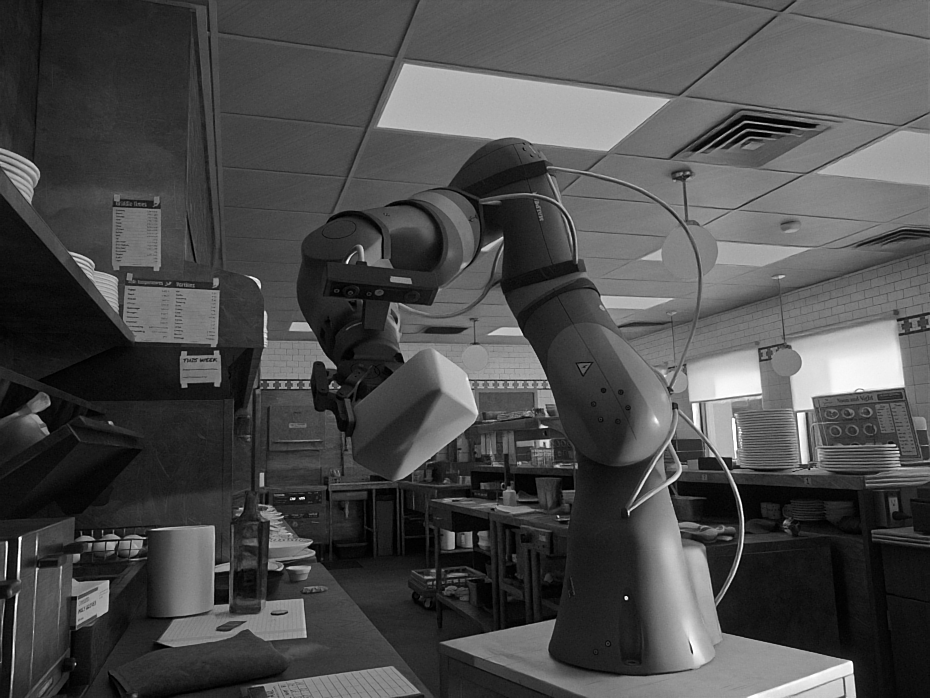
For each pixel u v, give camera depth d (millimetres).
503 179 1141
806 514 2969
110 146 2306
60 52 2303
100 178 2283
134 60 2367
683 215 4827
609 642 994
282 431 8611
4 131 1956
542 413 4432
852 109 3359
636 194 4401
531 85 3051
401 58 2802
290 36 2641
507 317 8312
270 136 3457
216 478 2227
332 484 8633
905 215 4959
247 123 3316
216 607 1632
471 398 689
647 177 4128
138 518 2146
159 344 2263
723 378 8289
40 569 901
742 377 7979
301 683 1049
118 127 2322
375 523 8734
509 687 1017
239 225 4756
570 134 3537
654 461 1063
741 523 1121
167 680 1024
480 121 3369
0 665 750
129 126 2332
